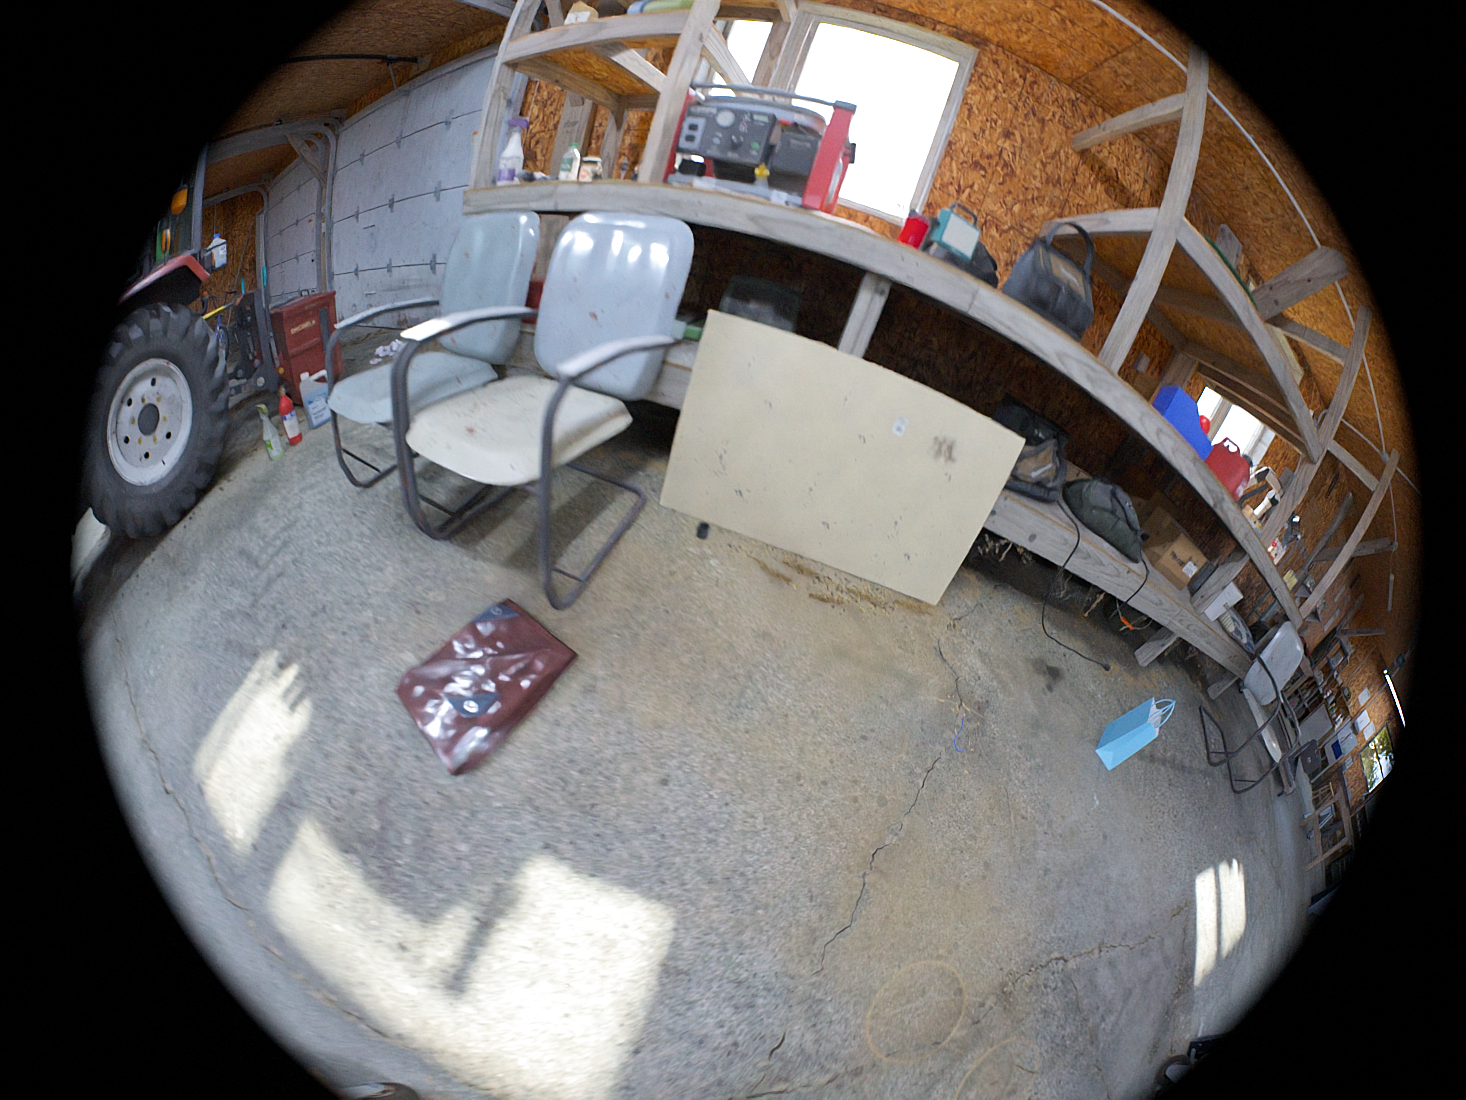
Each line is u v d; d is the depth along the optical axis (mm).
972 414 1021
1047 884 621
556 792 630
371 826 415
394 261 1769
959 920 563
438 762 576
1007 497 1130
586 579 1008
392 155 1115
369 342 1935
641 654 916
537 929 424
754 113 655
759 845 659
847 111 600
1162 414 823
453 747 578
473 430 686
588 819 613
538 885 487
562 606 896
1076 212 1013
